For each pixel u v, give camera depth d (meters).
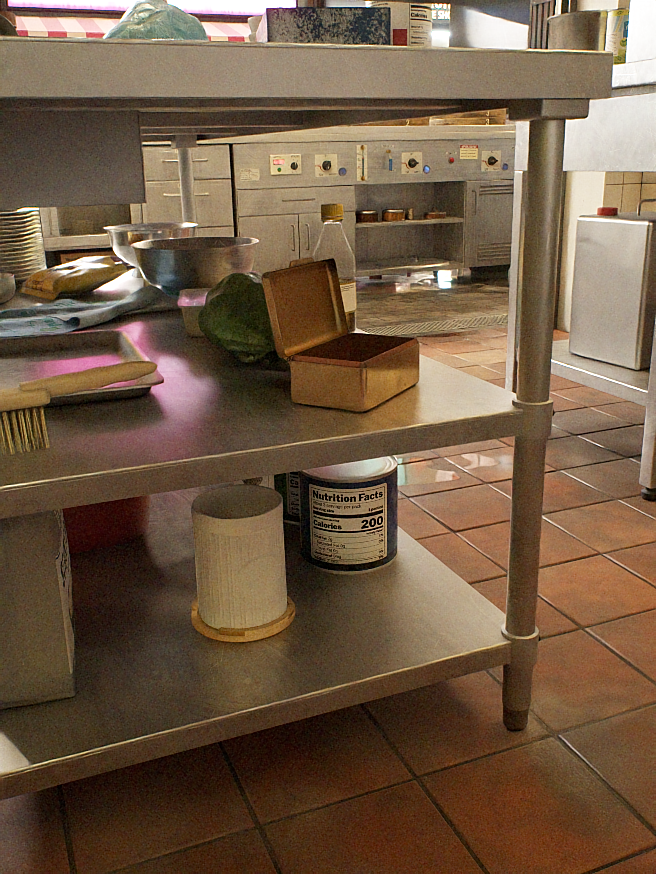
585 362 2.111
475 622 1.146
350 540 1.268
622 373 1.999
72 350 1.368
